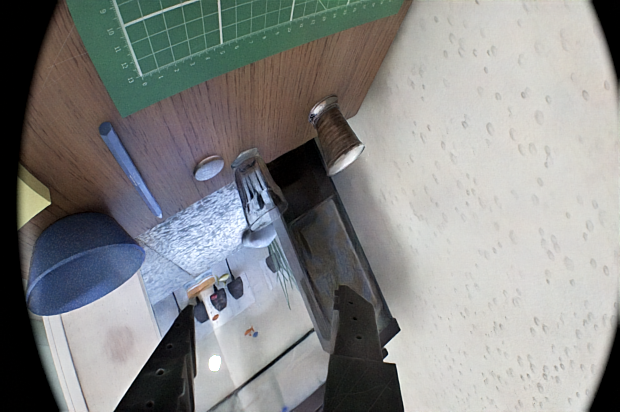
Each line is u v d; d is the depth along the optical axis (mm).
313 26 200
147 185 231
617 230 166
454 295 365
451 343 405
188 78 168
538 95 196
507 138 232
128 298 951
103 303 922
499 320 305
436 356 455
